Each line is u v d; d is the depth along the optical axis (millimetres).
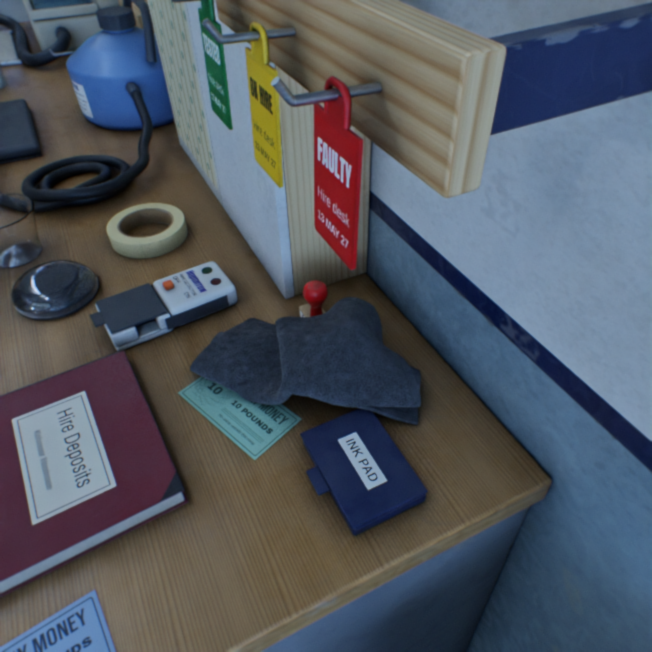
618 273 380
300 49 325
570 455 490
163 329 671
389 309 700
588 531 502
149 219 854
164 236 786
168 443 558
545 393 493
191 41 728
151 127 983
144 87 1053
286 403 592
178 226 805
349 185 265
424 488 493
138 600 449
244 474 530
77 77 1053
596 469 465
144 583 458
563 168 393
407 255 641
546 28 251
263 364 615
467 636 819
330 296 721
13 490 500
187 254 796
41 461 520
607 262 385
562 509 527
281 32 321
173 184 947
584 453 472
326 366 554
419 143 244
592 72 267
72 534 468
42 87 1284
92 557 475
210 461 541
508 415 557
